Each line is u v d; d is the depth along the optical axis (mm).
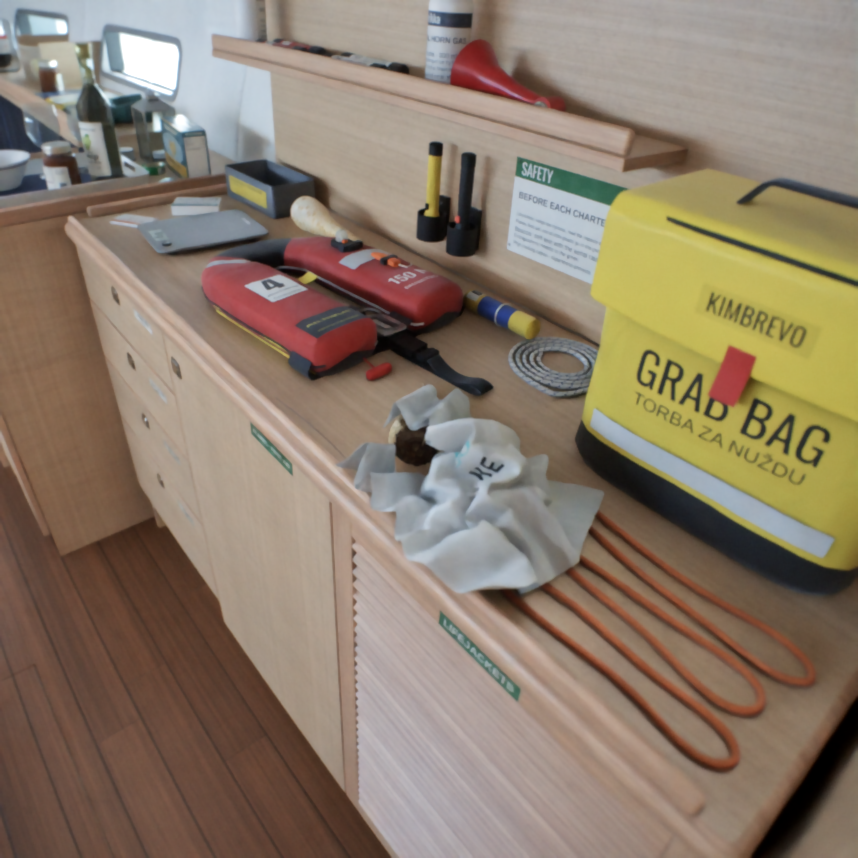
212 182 1492
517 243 1039
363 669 864
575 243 951
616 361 643
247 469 943
